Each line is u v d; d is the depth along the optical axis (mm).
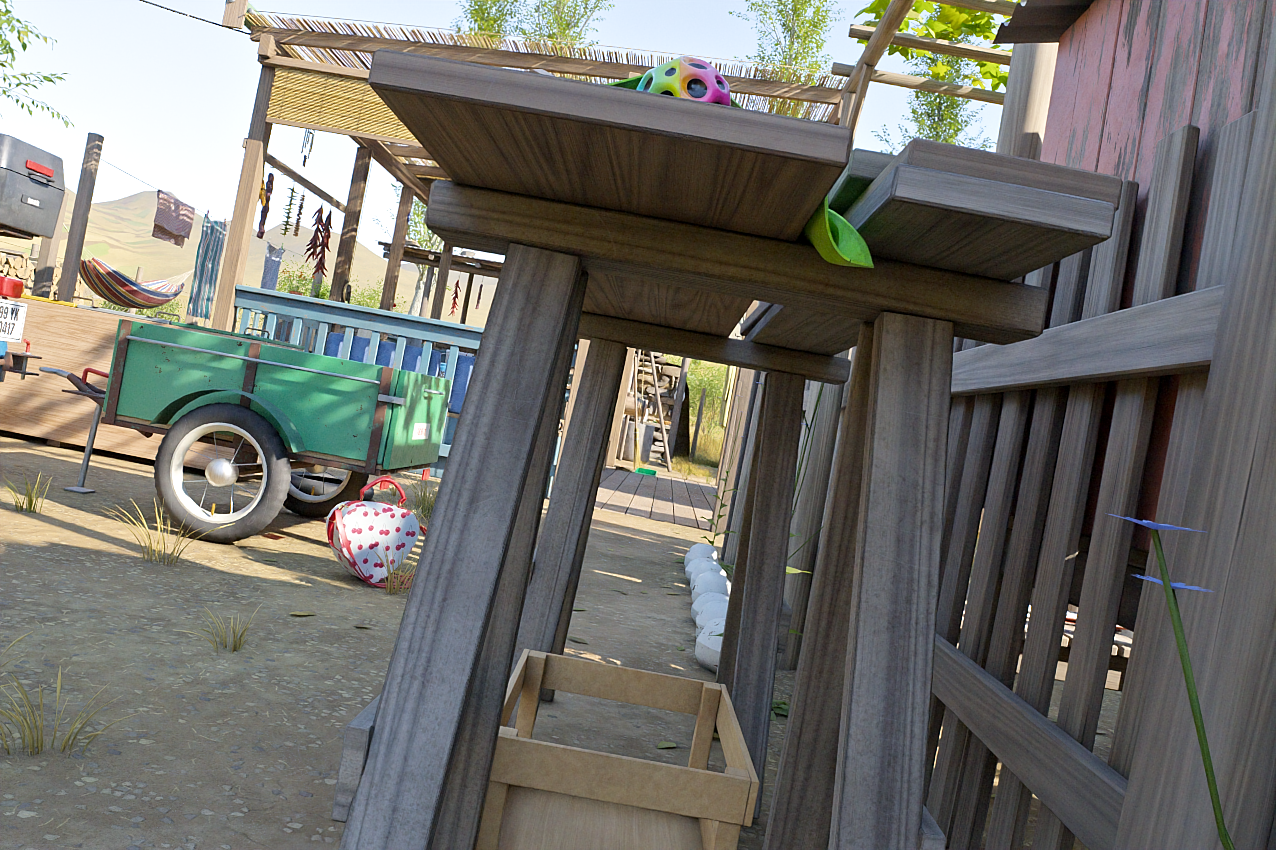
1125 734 911
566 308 782
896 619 723
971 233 655
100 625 1829
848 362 1638
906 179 608
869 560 733
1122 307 1158
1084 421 1137
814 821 970
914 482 749
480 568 726
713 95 664
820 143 560
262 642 1928
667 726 1876
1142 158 1170
